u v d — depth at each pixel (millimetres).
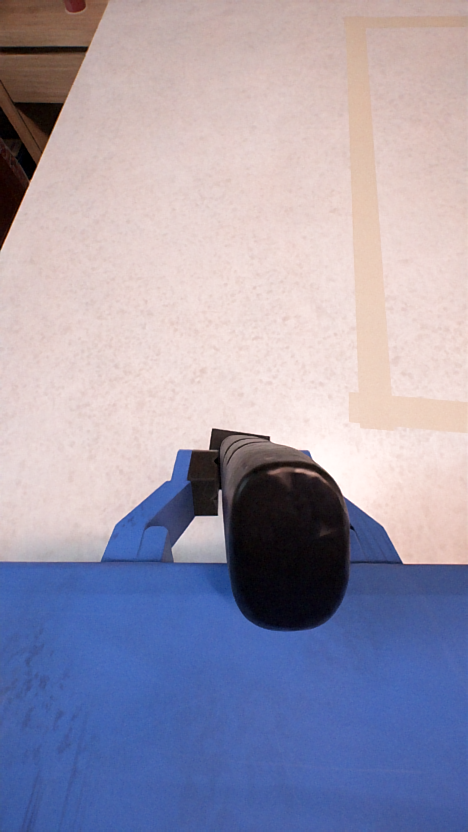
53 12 698
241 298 233
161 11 370
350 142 281
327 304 228
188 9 368
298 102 303
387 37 331
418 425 196
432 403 200
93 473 196
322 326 222
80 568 53
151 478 193
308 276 236
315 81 313
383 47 326
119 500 190
